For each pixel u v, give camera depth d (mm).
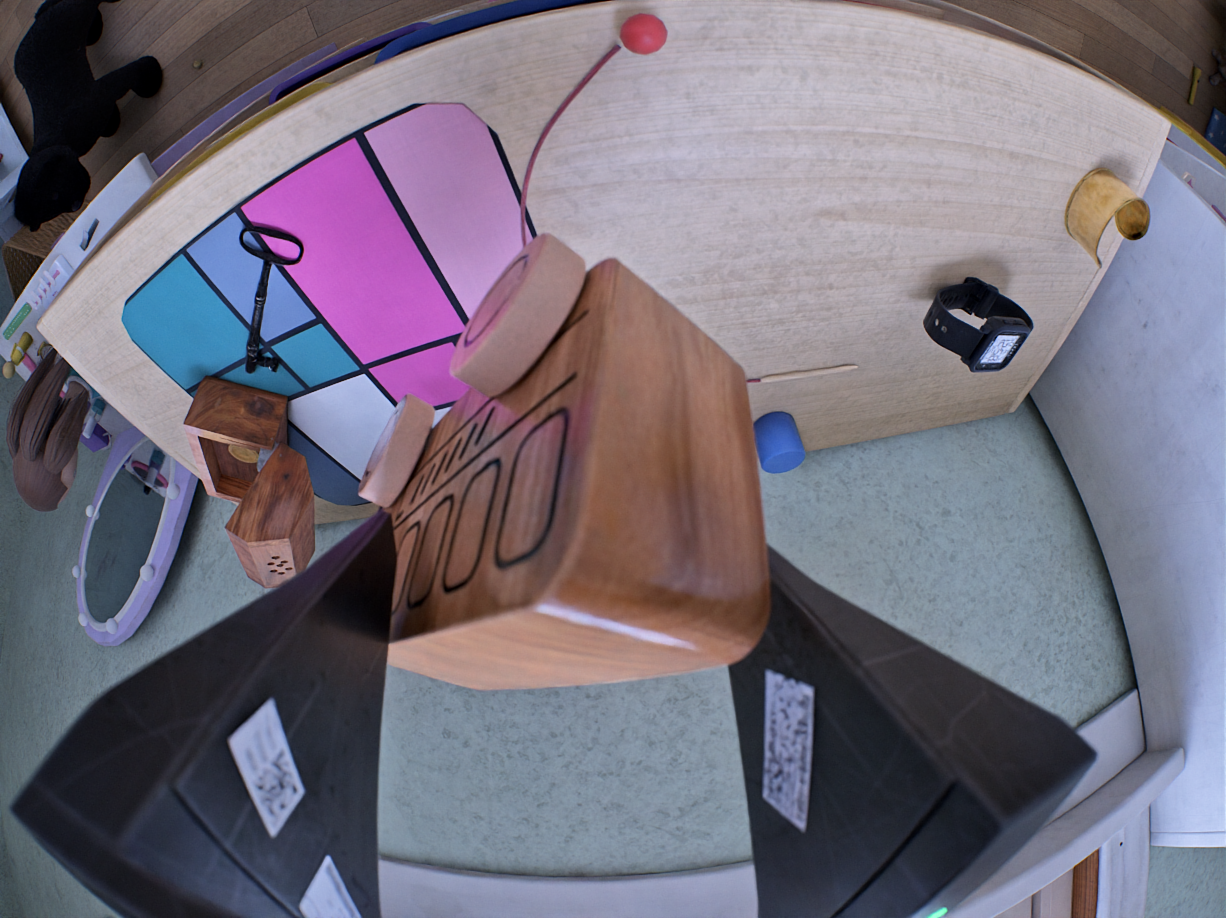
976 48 116
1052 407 357
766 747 68
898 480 389
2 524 464
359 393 270
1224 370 134
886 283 241
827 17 119
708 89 149
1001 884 146
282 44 540
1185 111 467
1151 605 216
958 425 408
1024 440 386
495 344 81
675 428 71
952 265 228
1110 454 278
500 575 59
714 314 255
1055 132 141
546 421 72
